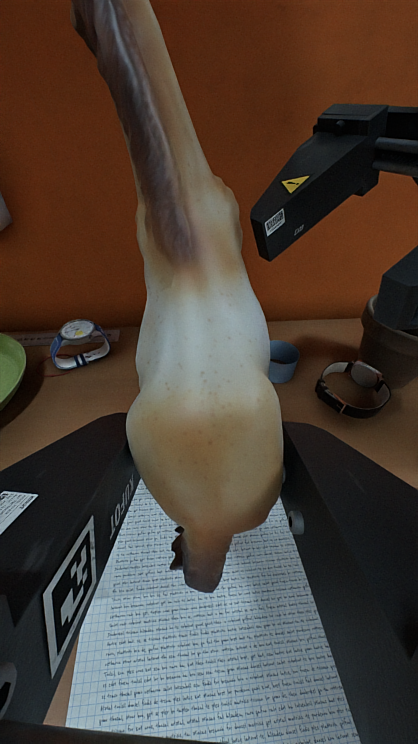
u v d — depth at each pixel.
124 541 0.233
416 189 0.358
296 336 0.444
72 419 0.322
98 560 0.065
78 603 0.055
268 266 0.418
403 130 0.137
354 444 0.304
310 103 0.289
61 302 0.431
